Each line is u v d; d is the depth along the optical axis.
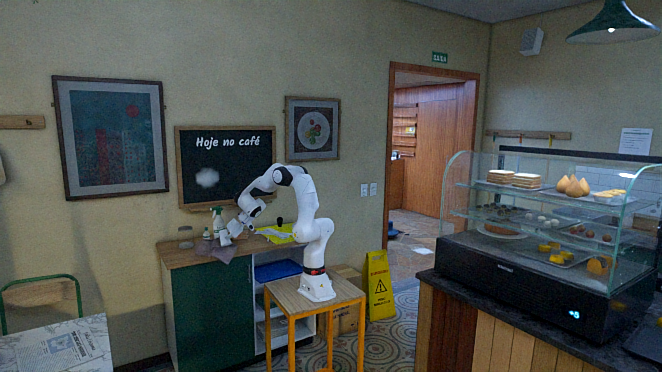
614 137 3.063
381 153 3.359
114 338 2.364
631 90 2.931
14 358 1.460
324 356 2.671
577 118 3.292
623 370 1.178
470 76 3.846
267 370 2.114
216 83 2.456
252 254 2.373
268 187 2.042
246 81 2.566
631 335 1.347
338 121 3.018
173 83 2.311
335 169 3.107
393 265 4.394
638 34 1.384
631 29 1.385
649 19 2.787
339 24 2.898
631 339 1.328
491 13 3.540
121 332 2.382
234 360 2.405
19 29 1.862
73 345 1.548
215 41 2.408
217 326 2.299
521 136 3.683
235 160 2.603
